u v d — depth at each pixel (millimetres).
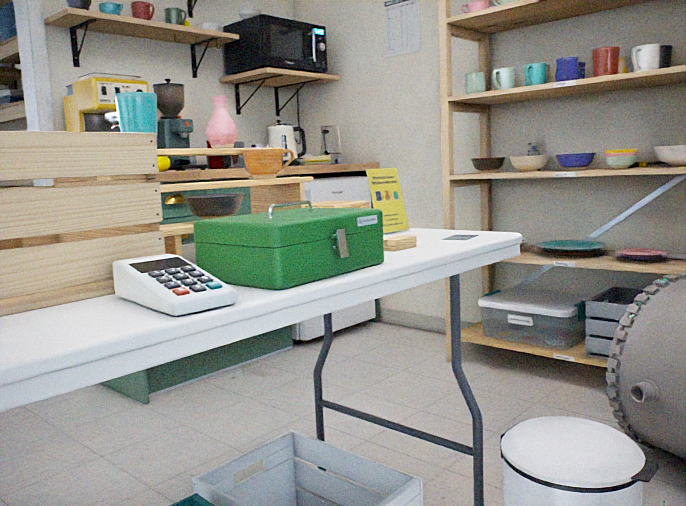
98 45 2737
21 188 1018
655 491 1591
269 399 2355
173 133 2699
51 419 2256
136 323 654
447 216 2605
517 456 1079
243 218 890
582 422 1157
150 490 1716
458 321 1282
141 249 849
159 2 2949
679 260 2183
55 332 632
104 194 804
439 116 3001
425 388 2394
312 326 3006
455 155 2966
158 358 645
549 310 2373
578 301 2505
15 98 3183
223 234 843
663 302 1656
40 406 2391
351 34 3319
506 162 2786
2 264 711
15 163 717
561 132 2595
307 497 1501
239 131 3347
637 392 1600
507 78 2432
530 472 1043
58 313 720
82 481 1785
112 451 1971
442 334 3130
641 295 1709
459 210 2989
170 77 3014
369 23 3226
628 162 2161
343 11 3338
